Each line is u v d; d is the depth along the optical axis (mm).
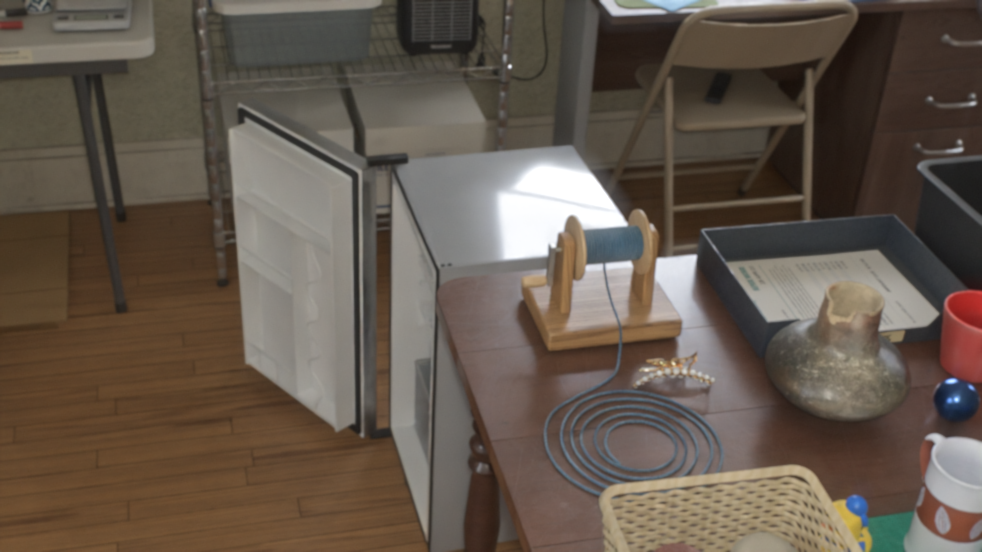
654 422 1617
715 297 1875
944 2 3078
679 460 1556
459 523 2390
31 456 2612
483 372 1690
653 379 1669
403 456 2613
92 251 3296
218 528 2462
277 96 3207
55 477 2562
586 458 1551
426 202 2238
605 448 1569
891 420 1645
